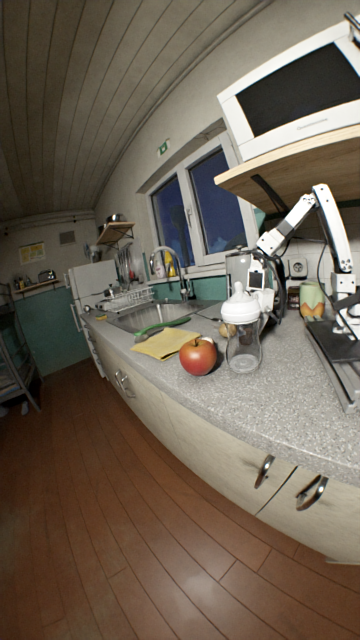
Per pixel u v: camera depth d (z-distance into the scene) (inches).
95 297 68.08
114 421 45.34
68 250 80.11
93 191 66.05
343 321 7.22
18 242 57.45
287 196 13.86
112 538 10.81
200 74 13.12
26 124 13.95
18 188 35.33
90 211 85.09
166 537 12.06
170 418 18.24
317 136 4.52
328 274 17.45
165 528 13.84
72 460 28.23
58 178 43.84
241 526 12.43
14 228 52.50
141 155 37.89
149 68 11.86
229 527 12.75
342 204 12.53
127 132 33.75
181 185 36.70
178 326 23.06
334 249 6.74
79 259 85.84
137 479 25.15
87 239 87.45
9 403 48.64
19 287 61.75
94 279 67.00
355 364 5.32
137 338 19.56
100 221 79.94
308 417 5.32
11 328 59.30
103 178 57.92
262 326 11.60
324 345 7.63
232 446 10.10
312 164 6.95
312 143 5.02
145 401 24.61
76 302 62.11
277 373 9.24
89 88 13.08
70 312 85.05
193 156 29.37
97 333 30.03
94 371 81.61
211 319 23.13
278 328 15.64
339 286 6.86
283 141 6.53
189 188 34.70
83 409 51.03
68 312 84.17
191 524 14.43
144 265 54.74
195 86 15.80
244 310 8.95
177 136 26.38
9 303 58.05
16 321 60.32
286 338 13.21
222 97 6.96
